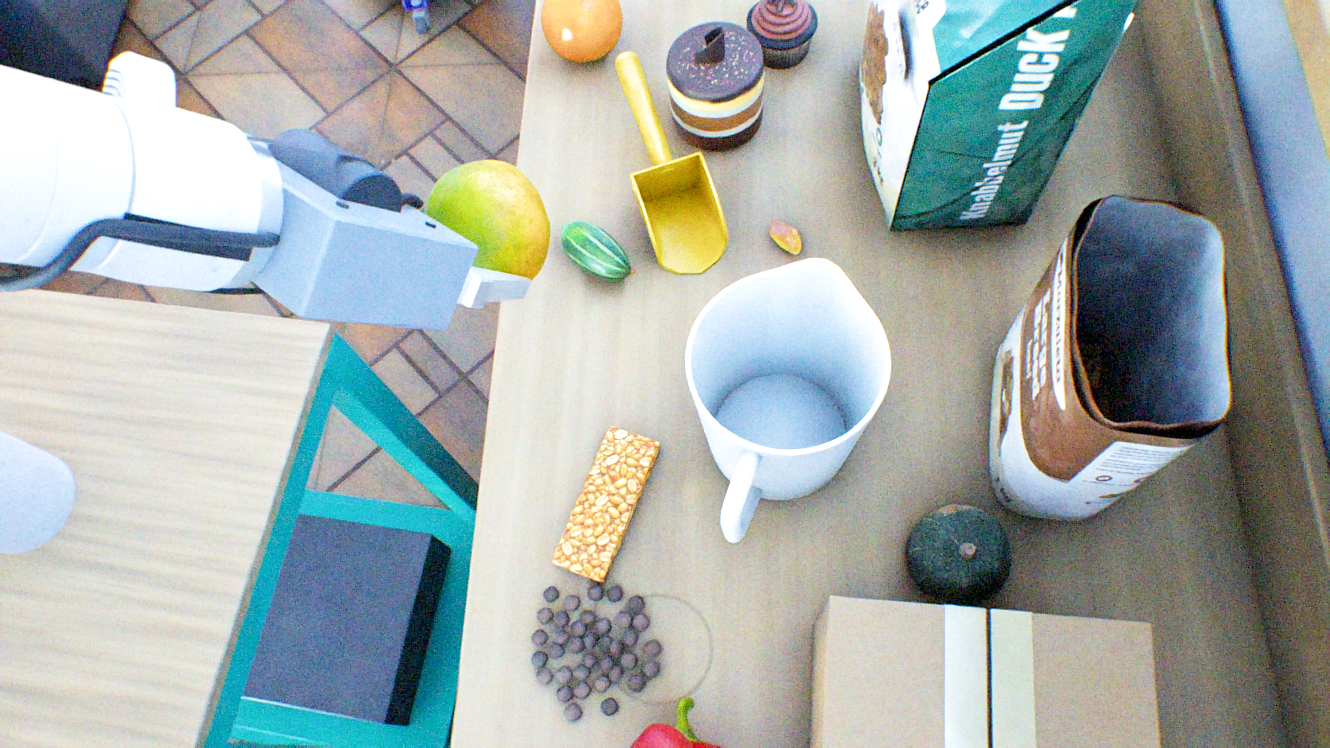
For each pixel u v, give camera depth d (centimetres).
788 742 64.5
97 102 33.4
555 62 89.6
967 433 71.9
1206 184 72.8
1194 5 74.7
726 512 57.8
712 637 67.7
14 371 83.4
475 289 45.8
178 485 77.6
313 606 133.6
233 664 73.7
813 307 66.1
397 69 203.7
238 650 74.2
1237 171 68.4
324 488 167.4
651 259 80.3
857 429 57.0
